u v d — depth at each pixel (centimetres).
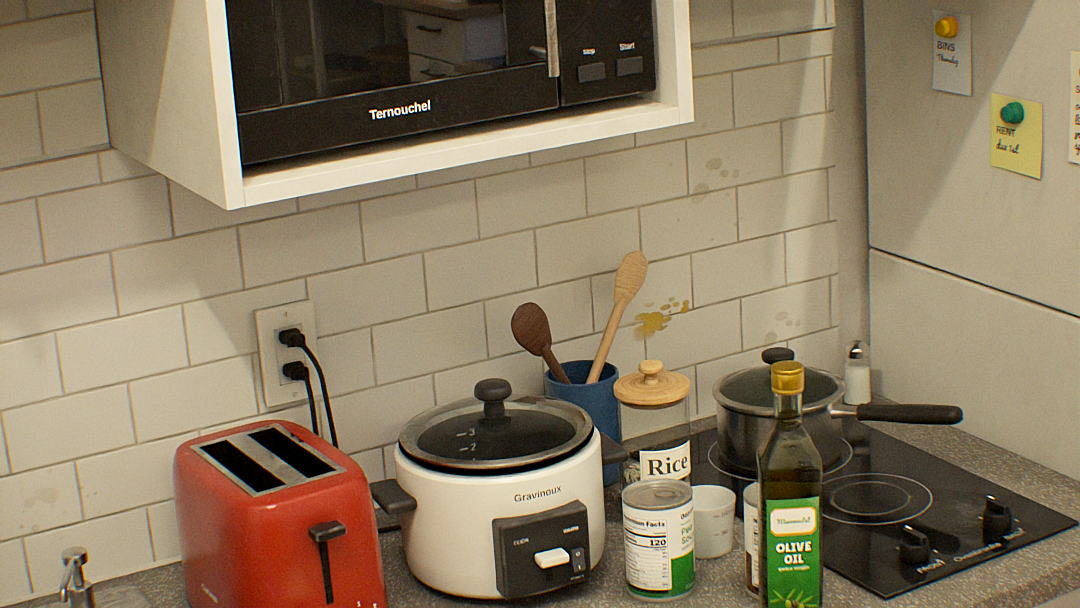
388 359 214.6
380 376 214.6
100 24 186.7
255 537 174.5
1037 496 207.7
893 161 234.6
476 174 214.8
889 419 213.6
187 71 162.6
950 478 213.3
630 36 179.3
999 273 220.5
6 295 189.5
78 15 186.5
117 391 198.4
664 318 233.2
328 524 175.3
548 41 170.1
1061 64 203.3
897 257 238.6
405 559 203.8
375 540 181.3
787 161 237.3
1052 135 207.1
